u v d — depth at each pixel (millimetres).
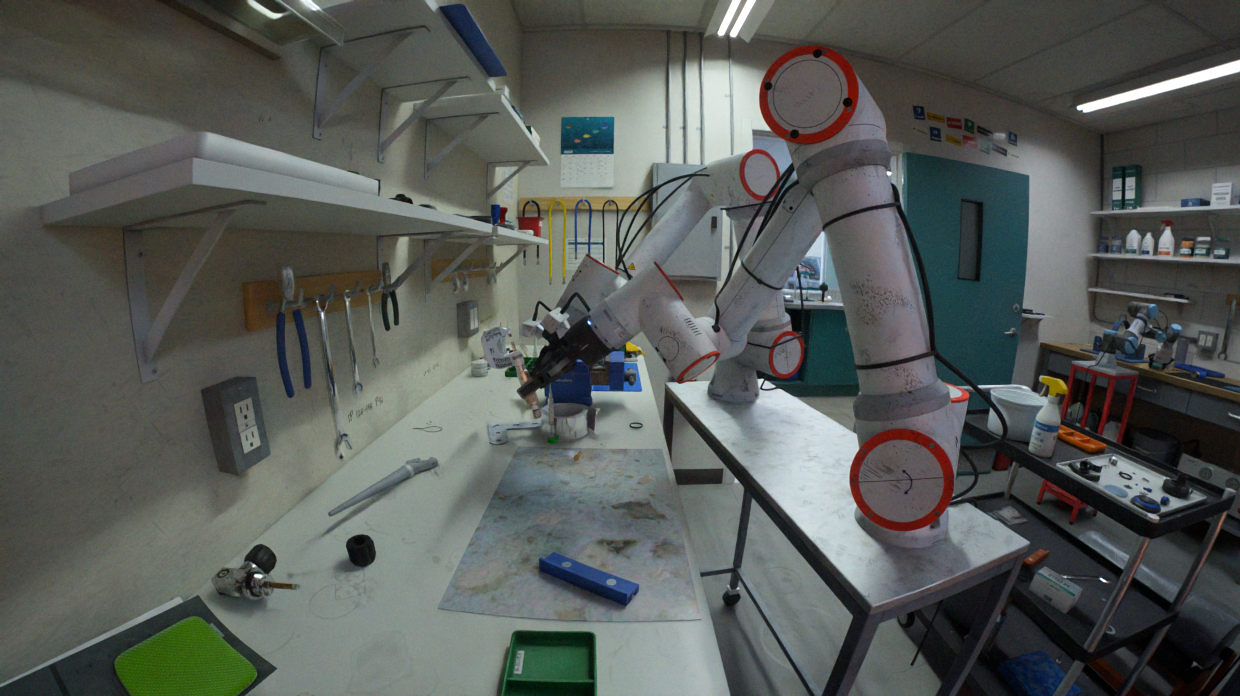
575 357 721
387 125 868
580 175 2241
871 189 404
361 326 842
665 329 671
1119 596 532
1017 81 1811
